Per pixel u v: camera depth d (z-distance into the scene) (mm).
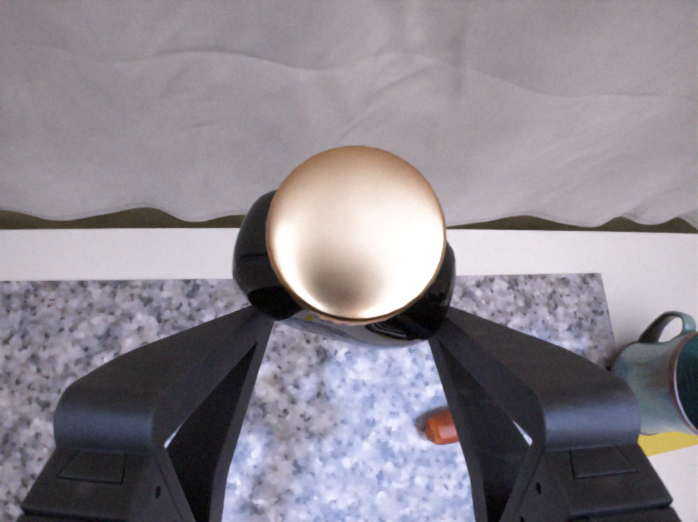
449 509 324
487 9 173
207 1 159
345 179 70
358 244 69
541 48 185
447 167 296
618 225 531
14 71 186
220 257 357
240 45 182
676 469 365
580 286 405
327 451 323
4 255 326
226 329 109
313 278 68
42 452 288
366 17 172
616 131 269
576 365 81
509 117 234
